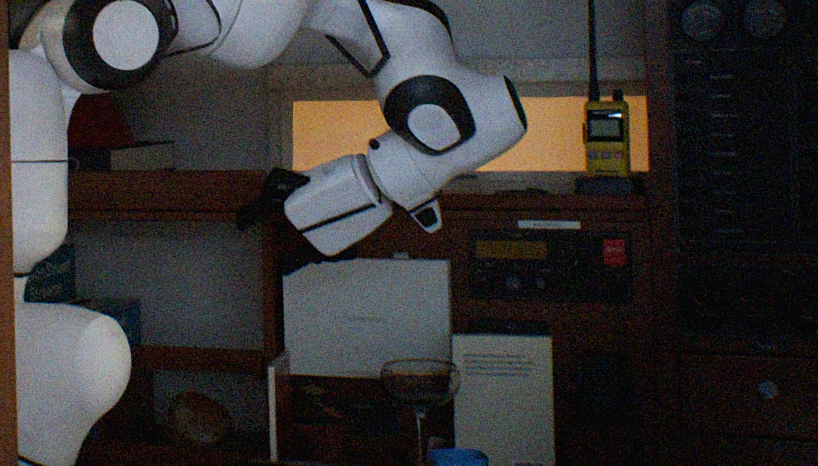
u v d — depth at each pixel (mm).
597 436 2217
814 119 2111
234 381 2630
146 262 2709
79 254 2757
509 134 1809
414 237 2318
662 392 2185
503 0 2516
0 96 1027
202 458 2355
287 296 2343
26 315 1566
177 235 2690
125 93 2744
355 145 2564
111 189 2415
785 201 2124
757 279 2137
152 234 2707
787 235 2123
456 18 2541
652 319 2192
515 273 2242
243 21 1672
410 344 2272
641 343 2196
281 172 1884
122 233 2728
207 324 2661
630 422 2138
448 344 2252
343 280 2311
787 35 2125
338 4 1814
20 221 1564
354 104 2565
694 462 2168
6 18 1038
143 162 2560
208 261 2668
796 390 2120
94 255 2746
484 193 2476
